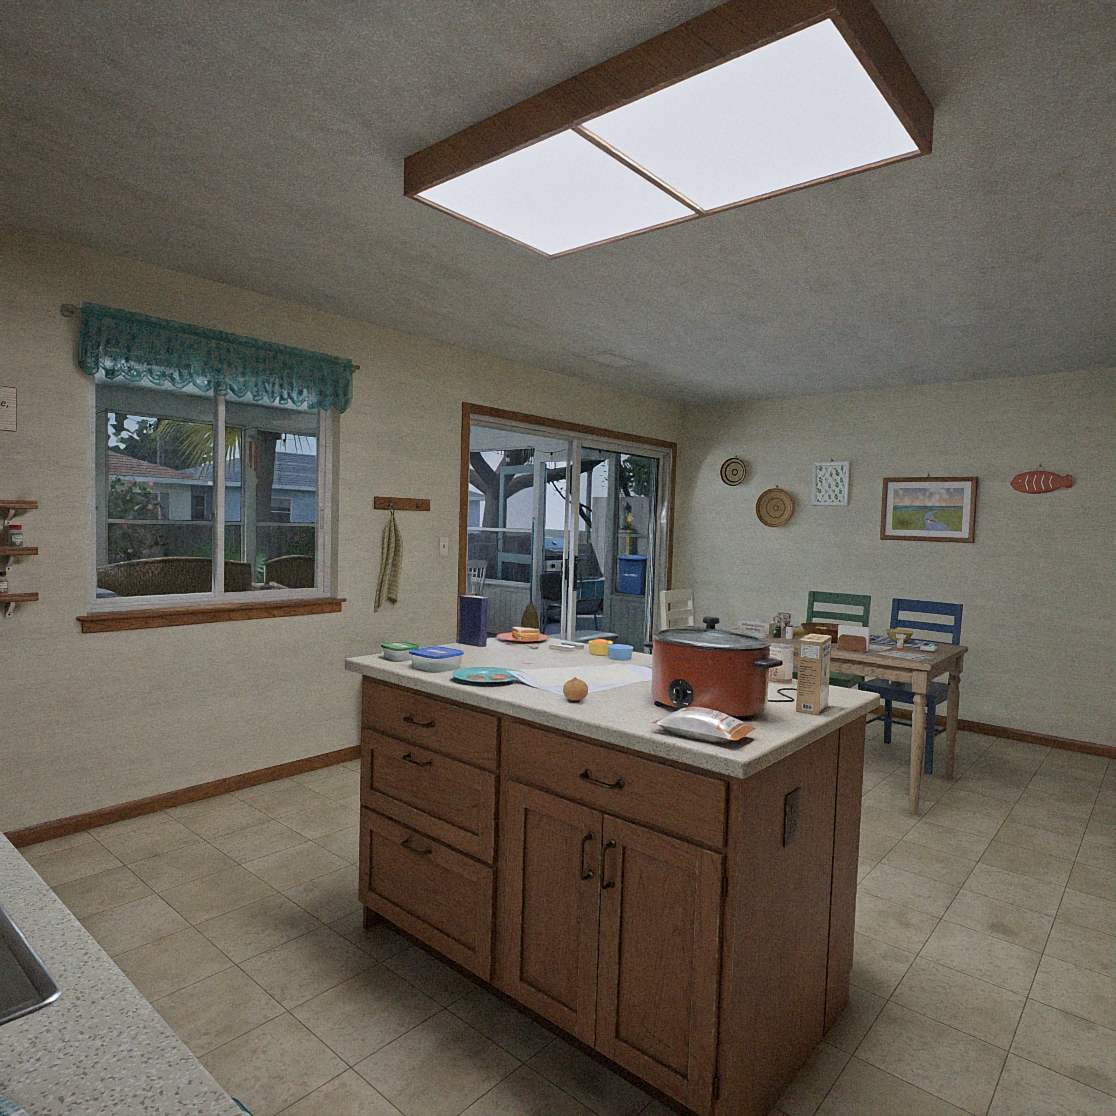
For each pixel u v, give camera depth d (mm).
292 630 3786
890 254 2801
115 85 1840
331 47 1664
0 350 2797
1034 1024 2057
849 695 2043
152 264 3179
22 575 2892
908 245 2708
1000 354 4296
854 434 5571
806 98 1636
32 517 2905
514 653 2528
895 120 1712
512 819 1907
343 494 3967
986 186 2231
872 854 3108
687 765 1583
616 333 4092
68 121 2020
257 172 2288
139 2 1536
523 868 1890
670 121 1746
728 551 6283
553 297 3470
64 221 2729
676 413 6463
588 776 1733
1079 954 2410
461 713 2030
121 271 3093
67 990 695
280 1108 1686
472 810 2013
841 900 2019
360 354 3996
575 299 3490
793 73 1548
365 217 2607
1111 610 4568
